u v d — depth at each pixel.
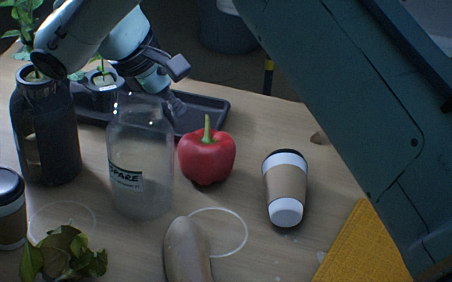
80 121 1.083
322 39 0.378
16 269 0.847
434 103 0.339
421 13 1.559
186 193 0.969
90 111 1.105
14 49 1.253
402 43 0.351
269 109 1.136
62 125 0.910
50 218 0.919
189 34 2.887
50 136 0.907
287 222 0.910
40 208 0.933
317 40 0.381
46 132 0.901
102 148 1.039
